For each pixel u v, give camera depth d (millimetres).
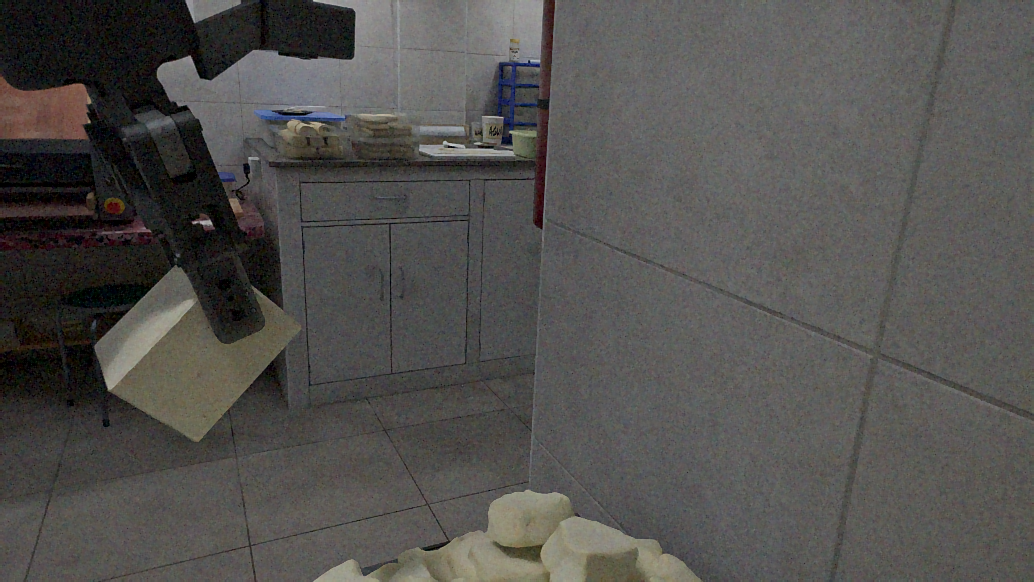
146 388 313
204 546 1967
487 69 3658
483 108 3708
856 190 435
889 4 407
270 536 2017
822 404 473
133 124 275
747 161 515
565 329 792
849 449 457
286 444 2512
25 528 2022
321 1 3233
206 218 2626
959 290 384
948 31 379
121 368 311
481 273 2968
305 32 322
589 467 769
